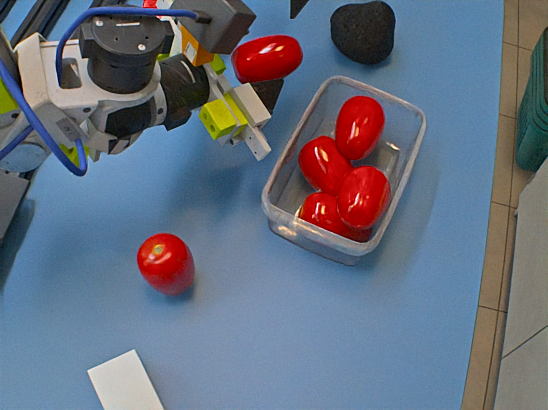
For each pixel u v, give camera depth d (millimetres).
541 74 1480
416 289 675
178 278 609
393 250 695
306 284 674
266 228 703
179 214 708
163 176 730
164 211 709
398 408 614
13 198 669
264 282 674
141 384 569
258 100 630
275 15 853
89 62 514
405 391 622
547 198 1337
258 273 678
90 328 643
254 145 633
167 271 598
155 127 761
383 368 633
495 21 869
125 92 523
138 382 570
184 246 614
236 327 650
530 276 1324
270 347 641
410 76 811
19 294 656
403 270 685
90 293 661
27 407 599
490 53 838
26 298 654
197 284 670
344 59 820
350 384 625
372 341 647
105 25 493
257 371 629
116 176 728
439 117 782
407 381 627
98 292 662
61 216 701
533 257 1337
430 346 645
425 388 624
